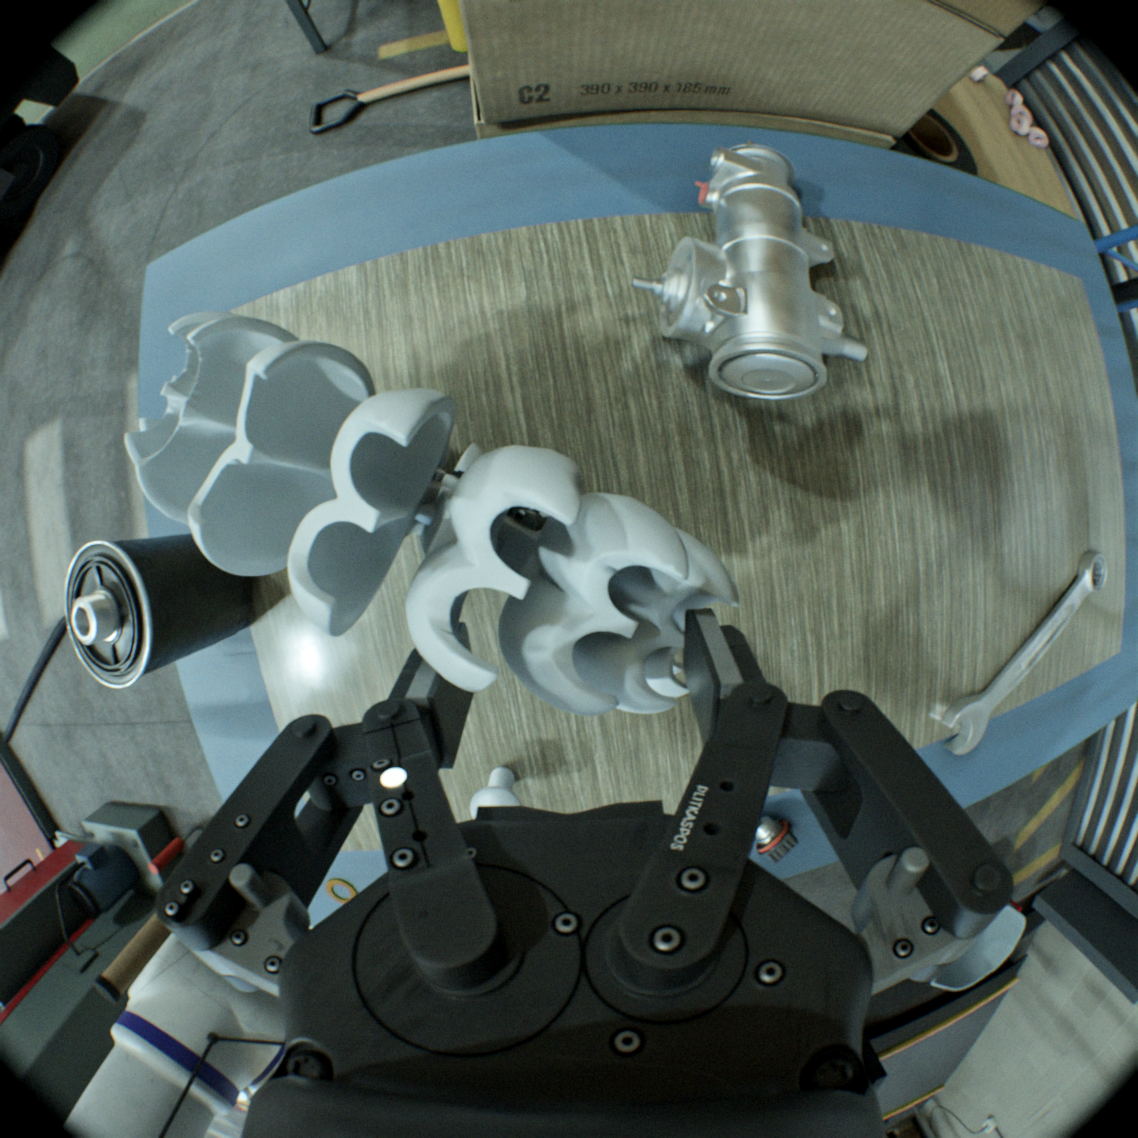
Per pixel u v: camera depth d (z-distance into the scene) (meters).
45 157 0.606
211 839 0.070
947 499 0.323
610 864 0.070
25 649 0.954
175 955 0.340
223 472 0.098
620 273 0.300
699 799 0.073
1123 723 0.930
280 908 0.067
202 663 0.327
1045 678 0.348
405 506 0.121
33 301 0.809
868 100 0.260
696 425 0.314
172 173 0.795
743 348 0.225
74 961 0.555
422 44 0.779
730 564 0.326
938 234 0.295
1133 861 0.745
